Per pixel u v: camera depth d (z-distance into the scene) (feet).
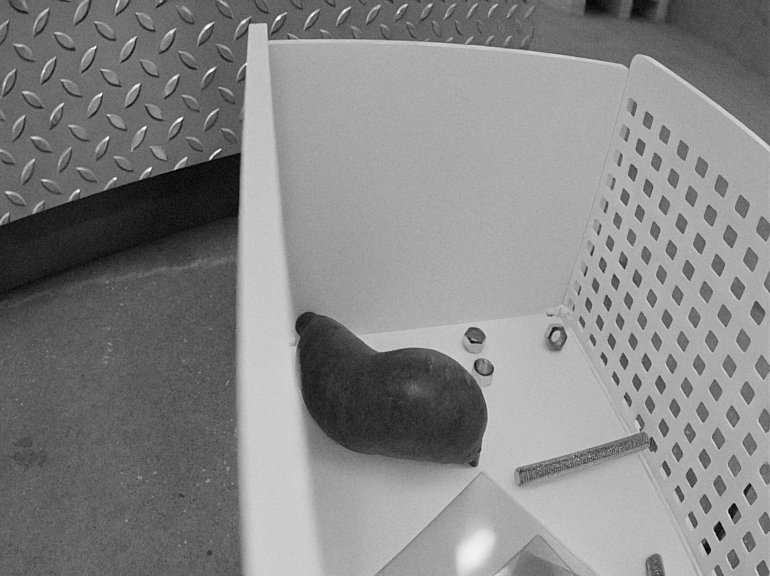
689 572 0.958
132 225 1.668
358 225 1.259
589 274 1.428
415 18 1.650
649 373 1.174
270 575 0.223
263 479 0.261
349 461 1.162
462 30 1.785
